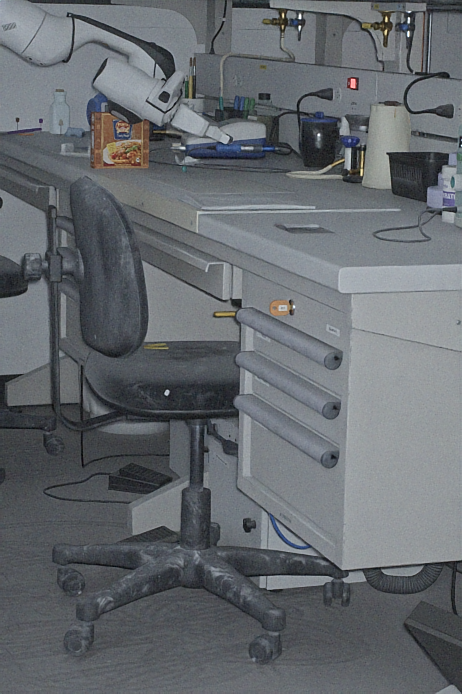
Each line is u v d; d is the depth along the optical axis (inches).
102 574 153.20
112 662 132.78
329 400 110.11
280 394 120.60
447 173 126.69
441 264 106.37
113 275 129.06
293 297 116.21
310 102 177.61
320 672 131.74
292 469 118.99
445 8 151.91
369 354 107.98
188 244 135.62
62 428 205.43
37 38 150.31
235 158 177.33
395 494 110.32
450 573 155.67
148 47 154.03
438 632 99.56
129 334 129.45
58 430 204.42
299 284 113.77
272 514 121.68
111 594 134.62
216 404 130.96
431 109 146.77
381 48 162.03
